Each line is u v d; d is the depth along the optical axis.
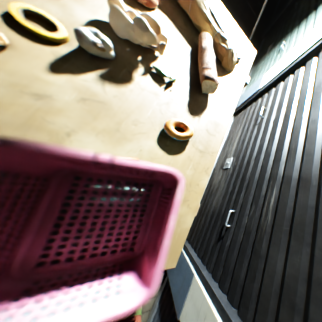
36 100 0.243
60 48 0.264
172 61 0.411
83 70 0.284
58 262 0.216
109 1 0.290
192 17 0.439
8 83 0.225
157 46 0.348
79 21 0.283
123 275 0.211
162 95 0.388
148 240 0.262
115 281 0.198
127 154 0.329
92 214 0.224
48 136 0.251
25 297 0.157
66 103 0.267
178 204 0.207
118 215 0.268
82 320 0.143
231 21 0.592
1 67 0.222
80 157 0.142
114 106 0.316
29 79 0.239
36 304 0.155
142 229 0.270
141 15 0.292
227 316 0.441
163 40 0.358
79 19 0.283
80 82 0.281
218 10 0.544
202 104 0.477
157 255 0.195
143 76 0.358
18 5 0.228
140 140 0.348
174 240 0.395
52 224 0.196
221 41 0.469
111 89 0.313
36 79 0.244
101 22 0.306
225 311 0.455
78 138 0.276
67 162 0.173
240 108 1.349
